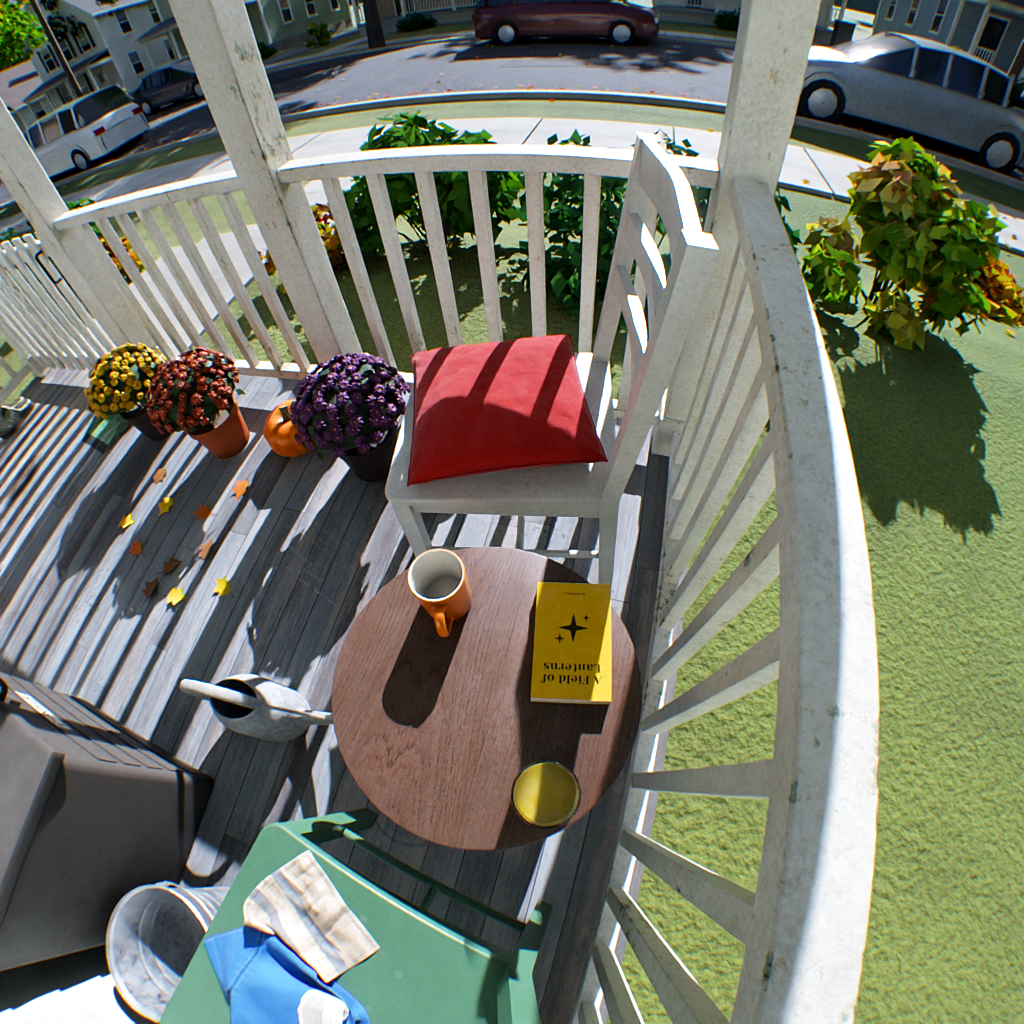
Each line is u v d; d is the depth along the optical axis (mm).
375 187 981
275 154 943
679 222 492
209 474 1569
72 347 1837
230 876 874
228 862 893
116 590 1333
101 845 652
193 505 1498
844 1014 165
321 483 1500
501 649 677
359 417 1176
